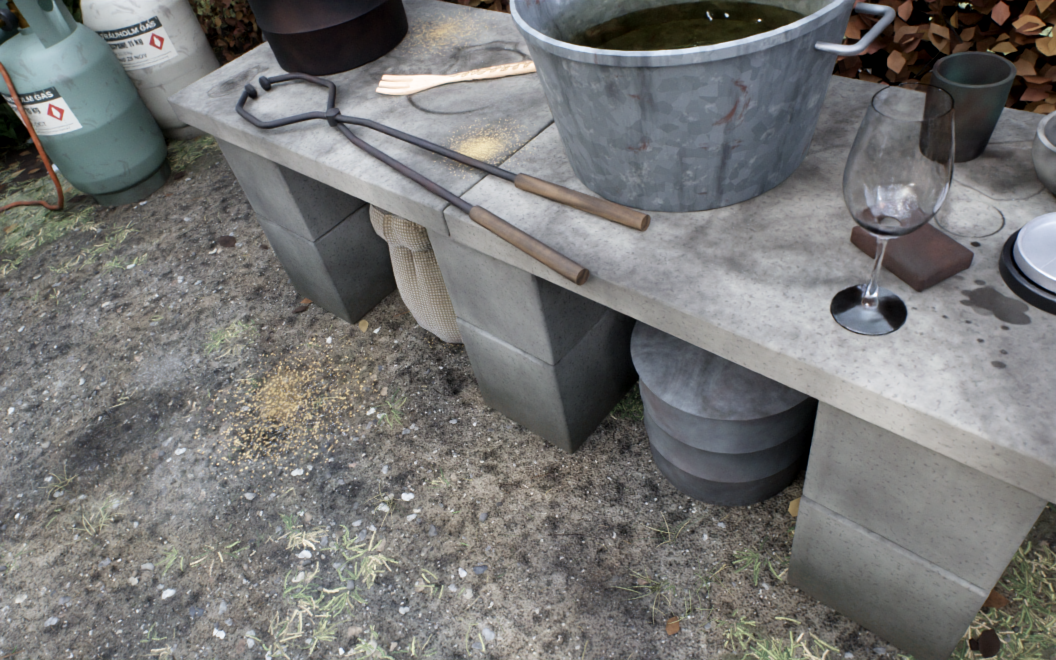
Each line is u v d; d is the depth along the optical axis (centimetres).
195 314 175.6
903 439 72.6
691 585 110.0
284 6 121.8
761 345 72.2
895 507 80.4
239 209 204.2
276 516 131.7
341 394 149.2
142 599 124.9
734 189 84.7
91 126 197.6
